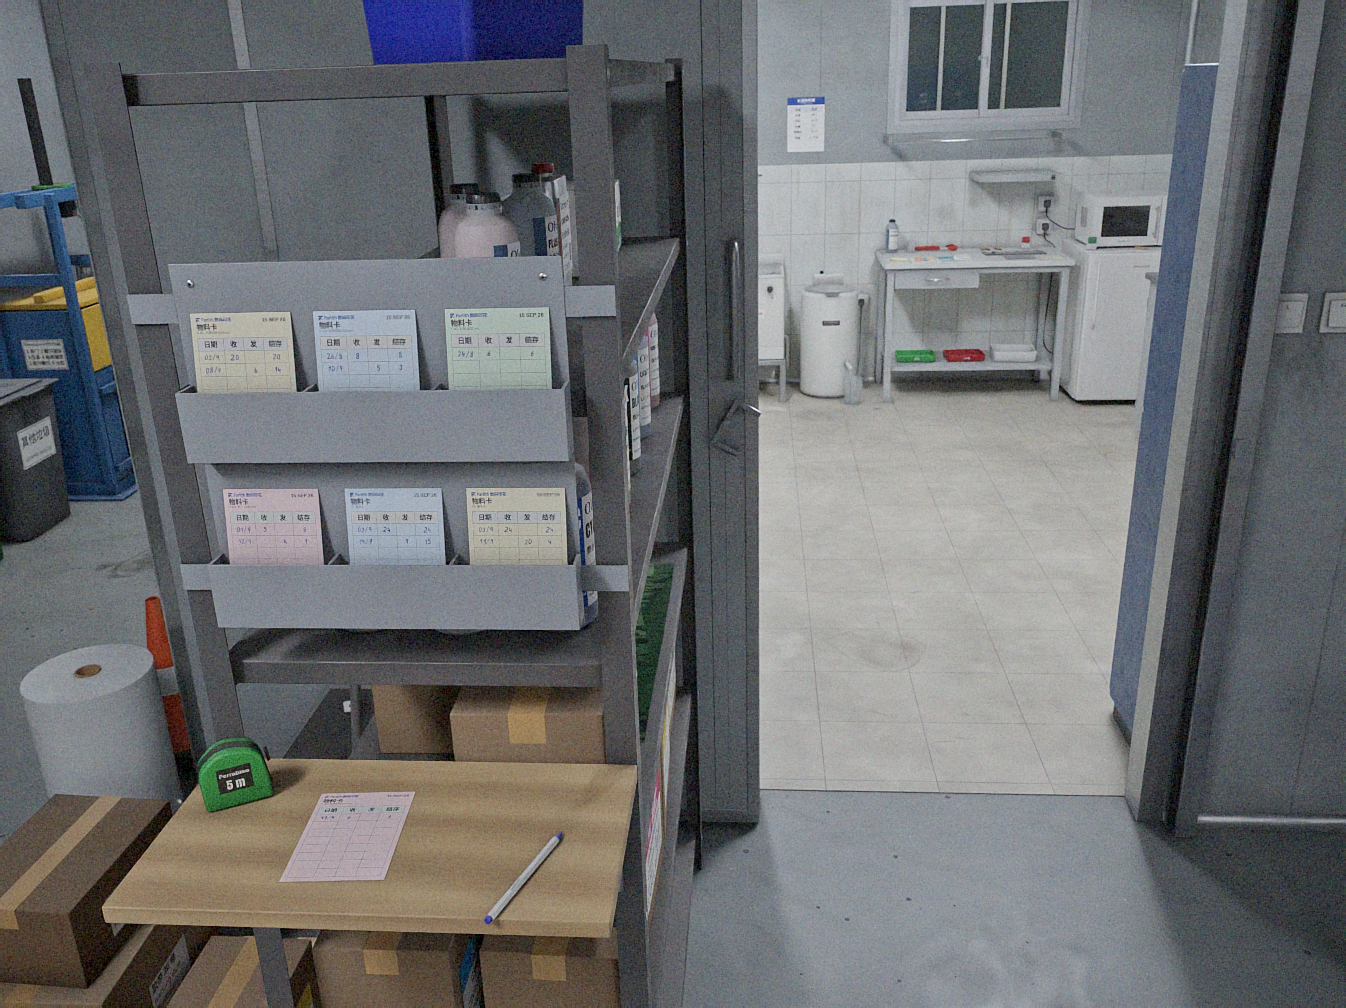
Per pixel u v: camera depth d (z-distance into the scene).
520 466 1.187
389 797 1.261
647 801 1.607
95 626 4.154
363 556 1.224
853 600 4.143
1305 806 2.847
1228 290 2.422
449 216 1.349
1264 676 2.732
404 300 1.135
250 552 1.234
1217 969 2.418
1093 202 6.143
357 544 1.222
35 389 4.919
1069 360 6.461
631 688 1.276
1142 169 6.475
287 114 2.397
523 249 1.481
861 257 6.770
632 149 2.367
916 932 2.551
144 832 2.110
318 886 1.126
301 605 1.228
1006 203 6.598
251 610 1.235
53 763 2.718
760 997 2.387
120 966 1.999
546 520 1.199
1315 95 2.280
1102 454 5.580
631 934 1.397
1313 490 2.563
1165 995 2.356
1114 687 3.305
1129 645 3.171
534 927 1.075
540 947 1.490
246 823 1.227
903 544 4.613
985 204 6.609
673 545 2.477
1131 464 5.429
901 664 3.689
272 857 1.171
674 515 2.646
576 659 1.298
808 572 4.387
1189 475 2.569
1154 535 2.968
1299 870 2.702
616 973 1.475
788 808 2.994
